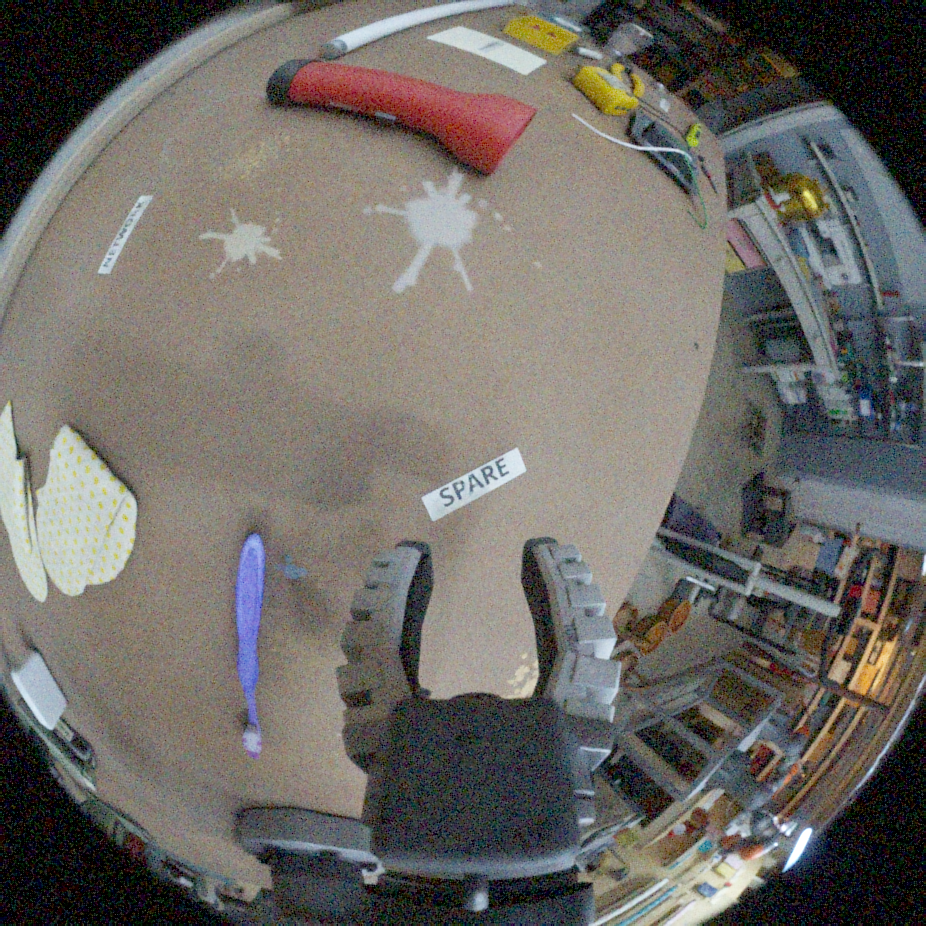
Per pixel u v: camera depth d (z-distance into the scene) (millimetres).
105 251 97
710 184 259
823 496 1677
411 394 180
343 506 175
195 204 120
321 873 111
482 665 214
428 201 168
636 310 223
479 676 214
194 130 97
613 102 174
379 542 183
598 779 1080
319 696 180
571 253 201
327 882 101
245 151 122
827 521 1885
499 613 212
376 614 95
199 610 151
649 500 244
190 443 144
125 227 99
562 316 203
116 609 127
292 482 165
